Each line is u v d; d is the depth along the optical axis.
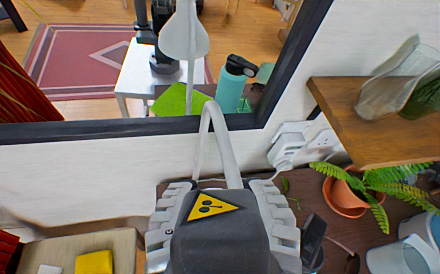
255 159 0.679
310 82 0.408
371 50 0.385
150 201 0.828
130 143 0.490
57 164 0.509
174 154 0.566
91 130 0.398
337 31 0.339
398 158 0.317
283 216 0.109
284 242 0.094
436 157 0.333
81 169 0.546
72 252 0.790
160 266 0.080
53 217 0.788
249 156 0.654
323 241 0.618
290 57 0.331
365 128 0.344
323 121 0.560
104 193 0.692
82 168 0.543
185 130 0.435
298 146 0.550
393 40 0.374
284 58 0.348
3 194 0.582
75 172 0.553
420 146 0.338
